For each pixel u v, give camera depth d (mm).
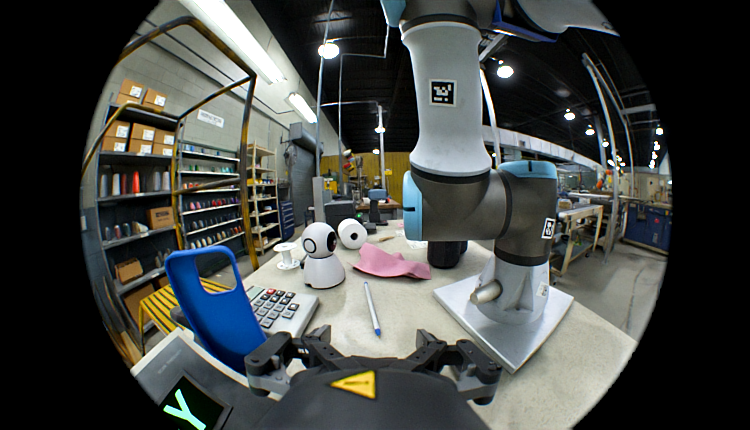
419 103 133
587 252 1121
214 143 1759
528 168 135
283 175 4355
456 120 116
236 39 675
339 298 265
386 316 217
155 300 168
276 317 175
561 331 84
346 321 207
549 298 144
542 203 128
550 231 127
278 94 3568
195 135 1327
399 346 157
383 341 168
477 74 95
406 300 254
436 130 130
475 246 456
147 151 478
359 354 147
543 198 127
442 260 346
